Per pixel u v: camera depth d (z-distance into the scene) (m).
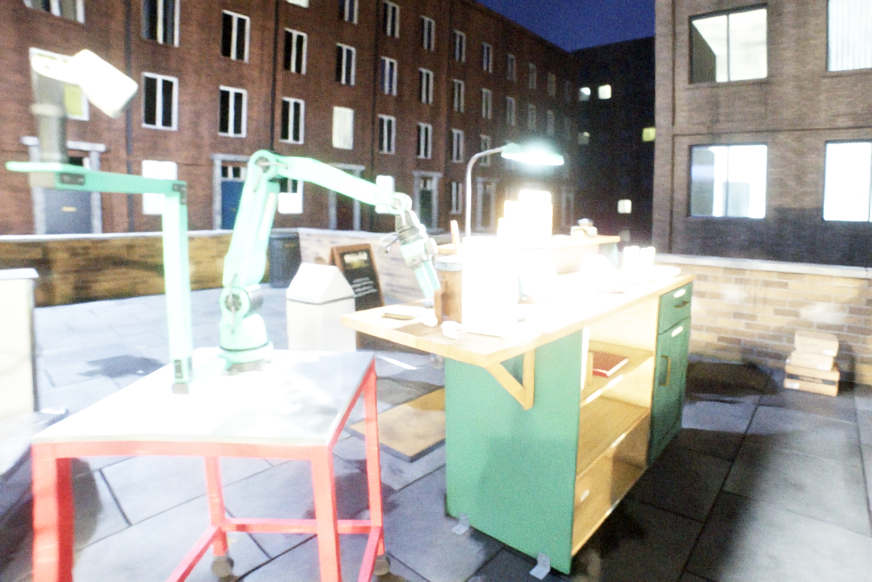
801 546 1.617
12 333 2.209
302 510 1.804
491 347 1.071
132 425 0.854
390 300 6.410
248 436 0.850
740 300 3.836
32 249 5.095
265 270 7.591
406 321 1.297
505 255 1.141
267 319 5.049
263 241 1.114
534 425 1.539
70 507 0.847
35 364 2.274
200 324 4.674
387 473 2.139
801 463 2.206
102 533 1.595
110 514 1.693
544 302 1.607
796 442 2.427
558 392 1.477
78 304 5.346
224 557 1.406
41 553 0.822
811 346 3.175
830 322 3.422
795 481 2.049
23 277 2.224
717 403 3.013
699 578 1.480
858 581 1.454
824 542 1.635
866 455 2.258
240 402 1.002
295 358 1.338
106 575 1.417
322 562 0.886
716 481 2.081
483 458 1.686
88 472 1.962
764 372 3.604
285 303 5.952
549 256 1.766
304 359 1.334
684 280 2.257
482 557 1.594
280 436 0.861
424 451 2.356
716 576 1.485
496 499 1.659
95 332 4.173
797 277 3.557
